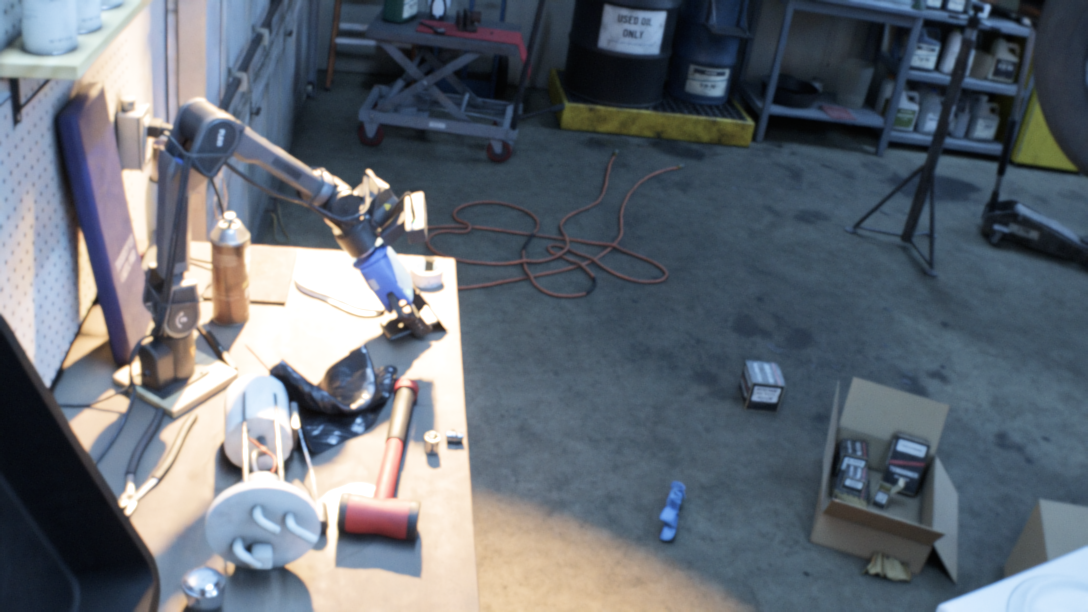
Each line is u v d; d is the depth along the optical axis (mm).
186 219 1417
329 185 1570
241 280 1683
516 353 3503
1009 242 5004
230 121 1375
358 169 4675
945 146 6012
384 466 1407
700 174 5182
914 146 6133
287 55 4436
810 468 3143
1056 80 2168
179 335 1480
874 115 5891
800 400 3475
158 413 1472
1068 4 2090
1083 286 4666
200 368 1569
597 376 3445
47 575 1092
